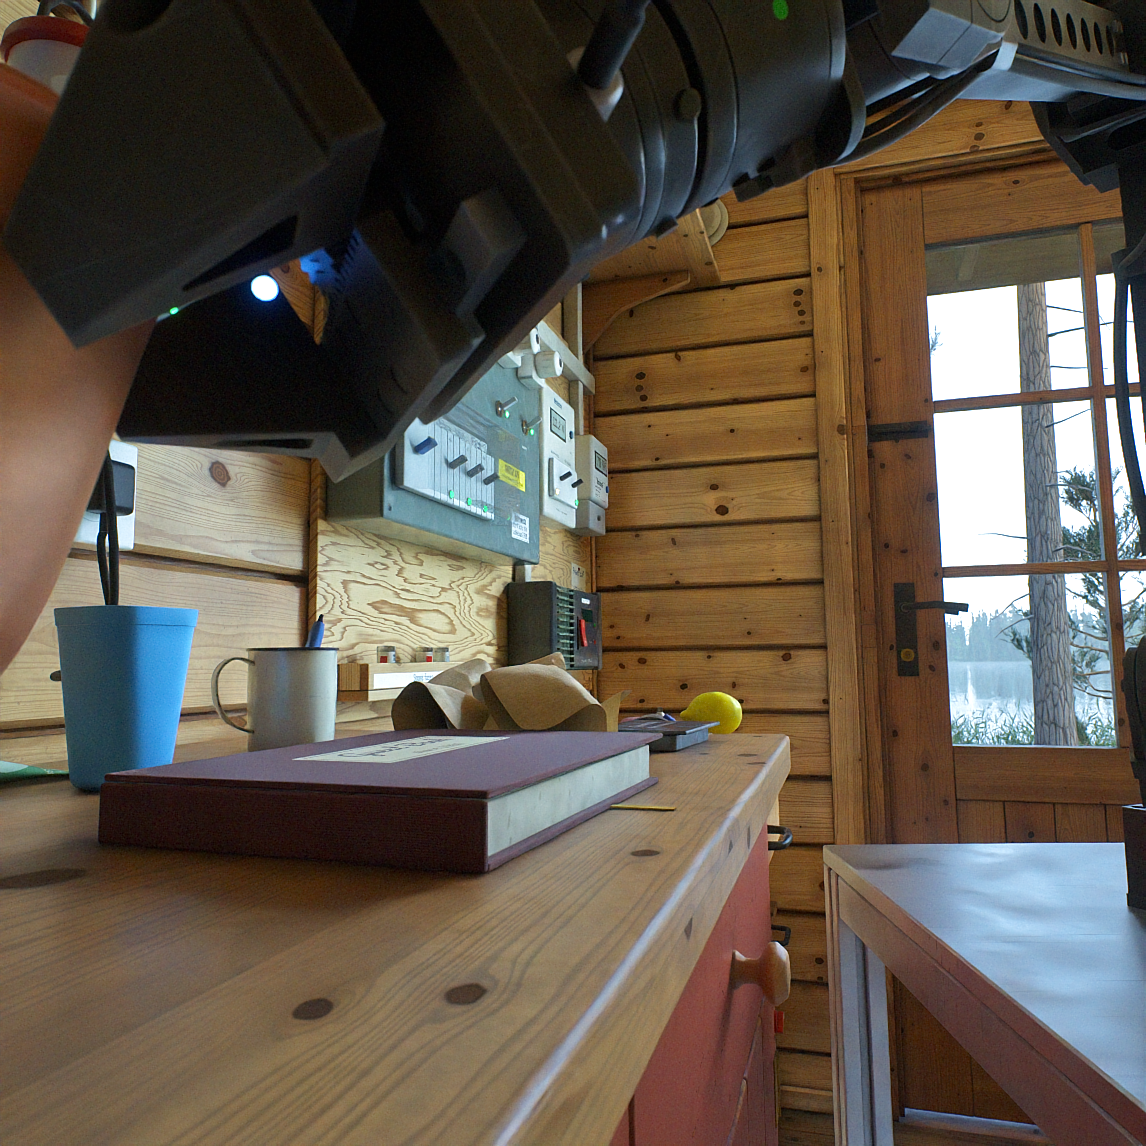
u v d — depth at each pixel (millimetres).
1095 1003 431
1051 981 461
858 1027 747
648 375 2058
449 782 303
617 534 2040
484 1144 124
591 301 1983
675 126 172
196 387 182
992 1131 1718
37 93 121
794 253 1984
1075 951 507
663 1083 317
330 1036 160
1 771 491
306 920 232
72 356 135
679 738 645
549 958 200
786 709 1895
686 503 2000
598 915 233
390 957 202
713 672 1945
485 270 138
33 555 137
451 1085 141
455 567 1309
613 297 1968
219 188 114
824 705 1869
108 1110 134
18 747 622
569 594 1584
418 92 136
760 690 1911
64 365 134
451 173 142
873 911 662
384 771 336
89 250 118
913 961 580
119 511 649
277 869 290
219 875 282
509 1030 162
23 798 452
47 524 138
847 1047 746
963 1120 1760
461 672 719
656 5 171
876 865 720
